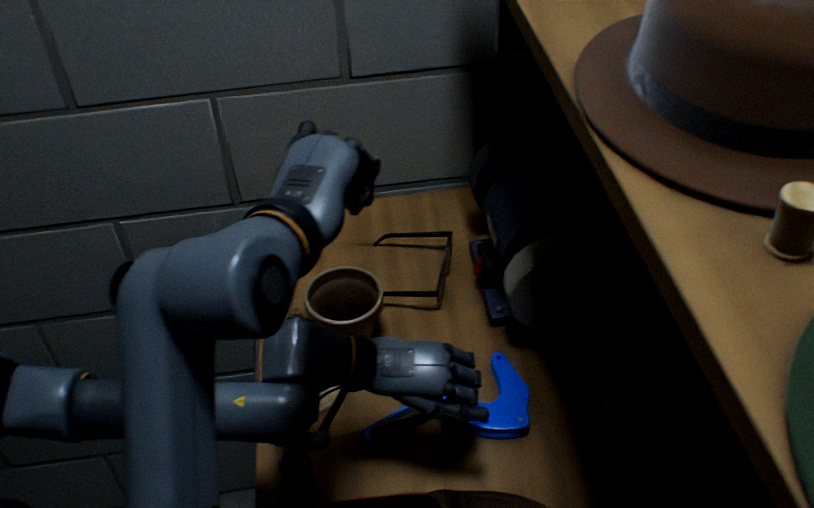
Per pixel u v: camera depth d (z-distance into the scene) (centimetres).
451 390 86.7
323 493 95.9
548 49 68.7
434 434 101.6
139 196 136.0
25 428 79.0
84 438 81.2
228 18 117.3
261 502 95.4
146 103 124.8
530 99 133.7
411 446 100.4
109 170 131.8
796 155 52.2
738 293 45.4
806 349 41.0
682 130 55.5
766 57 49.5
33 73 118.9
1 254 140.3
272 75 124.4
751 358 41.7
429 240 130.7
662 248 48.6
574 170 145.1
